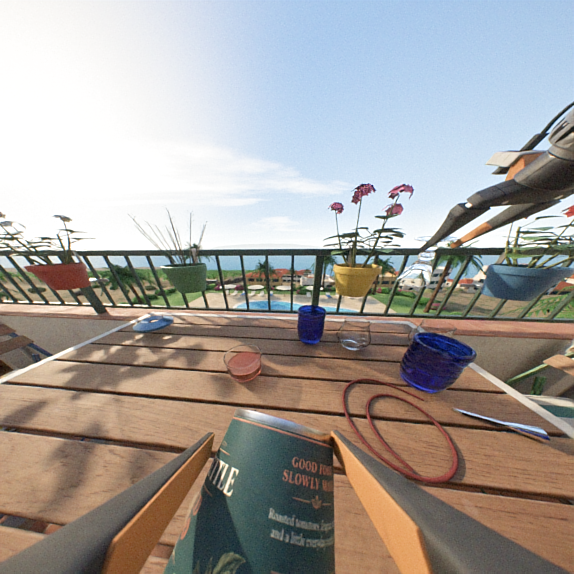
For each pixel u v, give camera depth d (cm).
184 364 36.9
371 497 5.3
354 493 17.4
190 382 31.9
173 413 25.9
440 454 20.6
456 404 27.1
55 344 95.1
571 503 29.8
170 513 5.2
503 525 15.3
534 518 15.7
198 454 7.0
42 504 16.7
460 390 30.5
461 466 19.4
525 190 18.3
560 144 15.0
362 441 21.8
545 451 20.8
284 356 39.4
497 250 52.6
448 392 29.4
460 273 58.7
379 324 55.6
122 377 33.3
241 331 51.5
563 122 14.7
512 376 72.2
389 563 13.5
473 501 16.8
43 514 16.1
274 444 7.3
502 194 19.0
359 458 6.4
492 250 52.7
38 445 21.8
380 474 5.4
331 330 52.4
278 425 7.9
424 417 25.1
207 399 28.3
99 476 18.8
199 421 24.7
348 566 13.4
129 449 21.3
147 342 45.7
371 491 5.3
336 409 26.4
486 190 20.0
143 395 29.7
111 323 81.4
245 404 27.6
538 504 16.5
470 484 18.1
